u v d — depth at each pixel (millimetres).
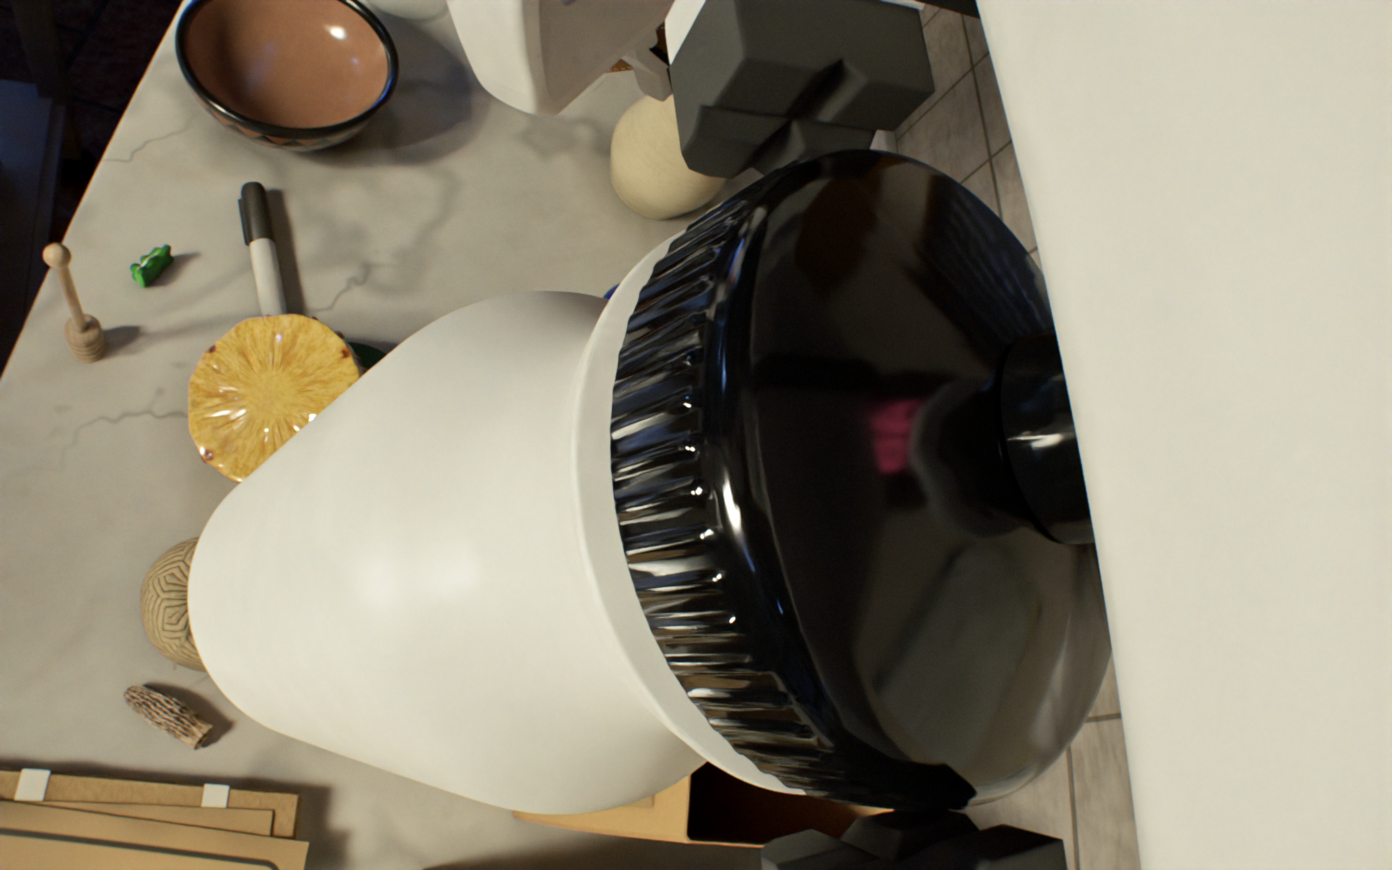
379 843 437
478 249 605
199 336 489
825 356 55
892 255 62
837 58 63
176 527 446
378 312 551
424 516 88
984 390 60
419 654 87
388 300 558
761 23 62
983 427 59
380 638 88
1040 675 62
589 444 65
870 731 54
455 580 86
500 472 86
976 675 58
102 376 453
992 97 630
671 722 65
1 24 1349
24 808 349
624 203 686
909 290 61
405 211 588
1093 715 430
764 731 57
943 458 57
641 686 64
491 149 643
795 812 397
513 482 83
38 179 1091
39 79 1101
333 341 464
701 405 54
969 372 60
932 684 55
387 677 89
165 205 506
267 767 425
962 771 58
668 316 60
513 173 645
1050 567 61
